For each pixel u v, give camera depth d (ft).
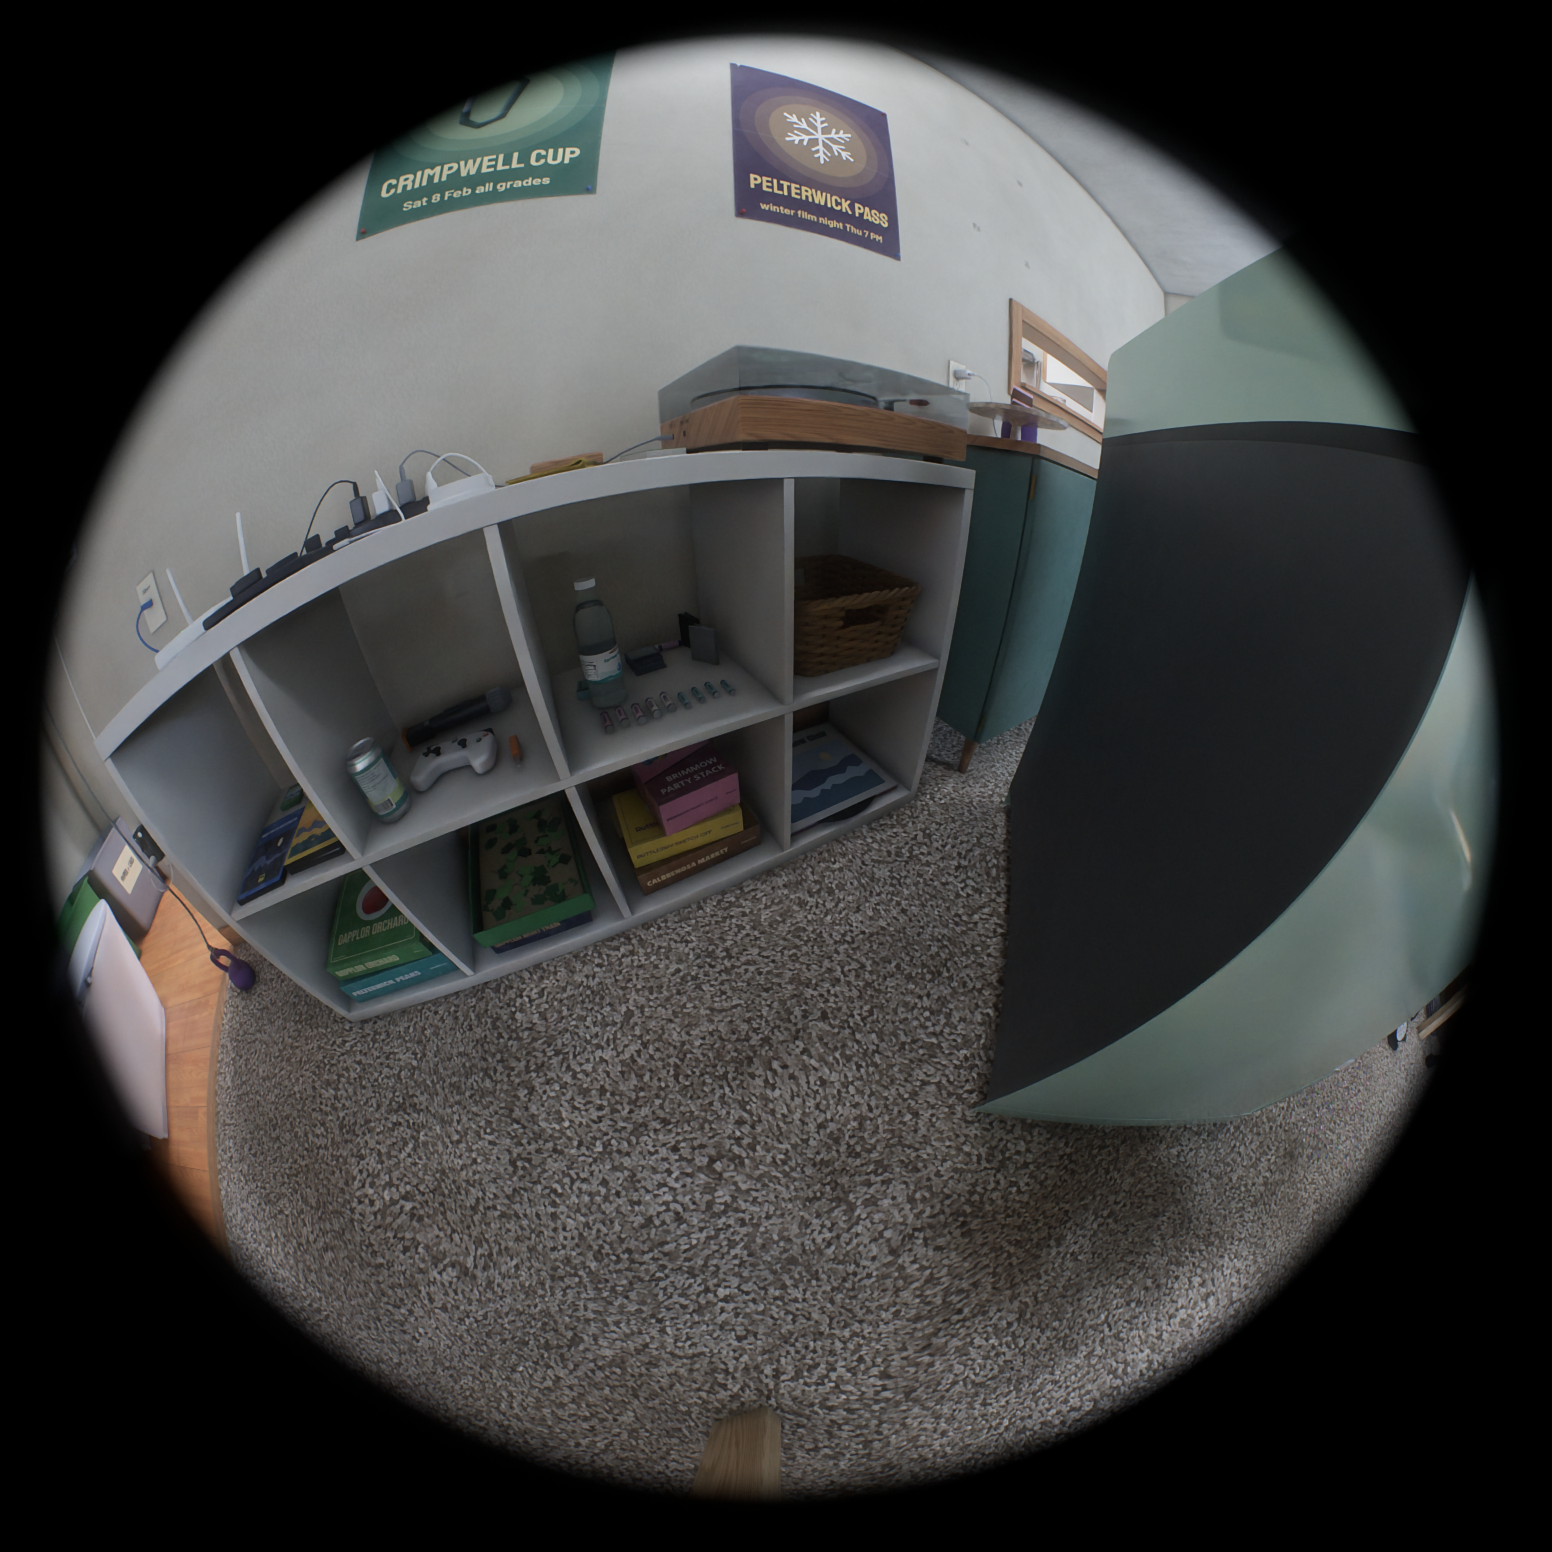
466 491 1.164
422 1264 0.715
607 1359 0.583
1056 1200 1.151
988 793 3.548
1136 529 1.295
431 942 2.027
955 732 4.257
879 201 1.296
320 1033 1.618
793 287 1.755
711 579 2.540
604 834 3.125
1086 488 2.151
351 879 2.154
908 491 2.308
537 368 1.534
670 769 2.644
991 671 2.848
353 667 1.680
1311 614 0.379
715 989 2.335
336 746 1.398
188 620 0.794
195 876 0.789
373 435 1.238
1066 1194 1.159
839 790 3.384
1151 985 0.802
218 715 1.156
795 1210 1.355
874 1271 1.057
